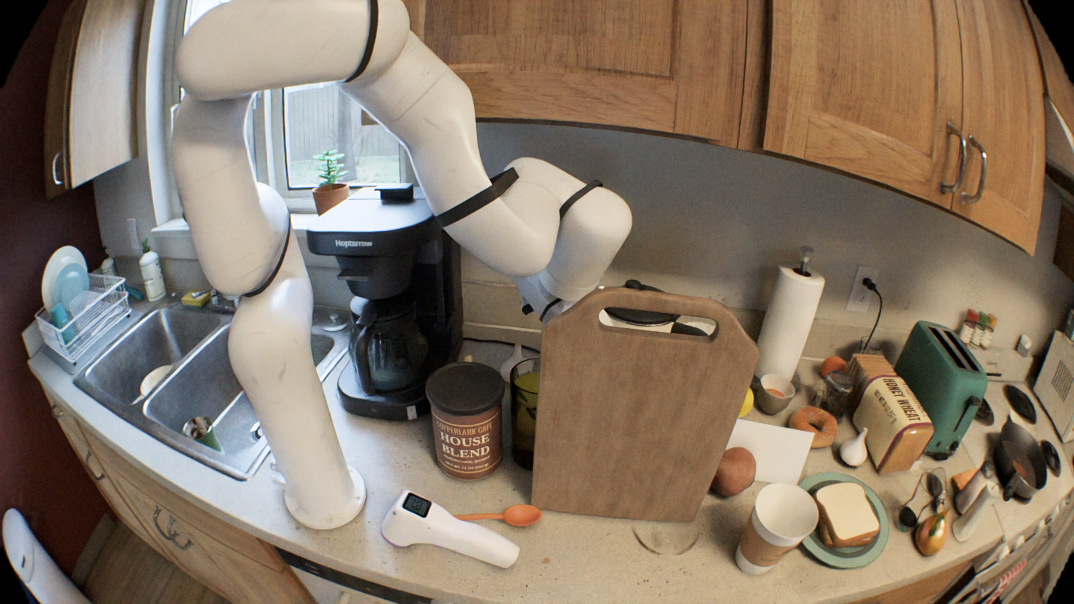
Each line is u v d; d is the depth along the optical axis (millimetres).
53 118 507
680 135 489
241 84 239
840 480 582
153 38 726
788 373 806
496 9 426
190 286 1089
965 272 753
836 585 426
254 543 575
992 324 736
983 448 585
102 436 545
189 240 1034
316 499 502
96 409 587
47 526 590
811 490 573
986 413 687
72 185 634
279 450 456
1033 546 398
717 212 830
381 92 343
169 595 937
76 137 591
